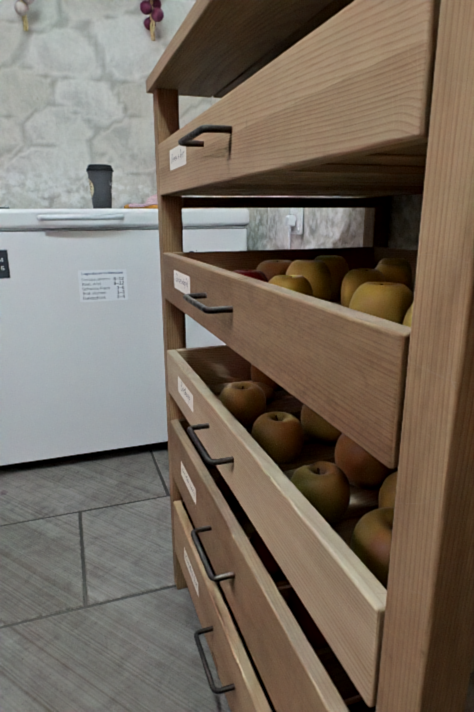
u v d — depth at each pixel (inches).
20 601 43.80
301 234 59.64
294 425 26.60
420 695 11.86
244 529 33.66
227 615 30.16
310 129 14.17
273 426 26.36
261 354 19.43
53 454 65.77
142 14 80.36
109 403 66.46
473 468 10.48
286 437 26.13
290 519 18.15
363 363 12.67
